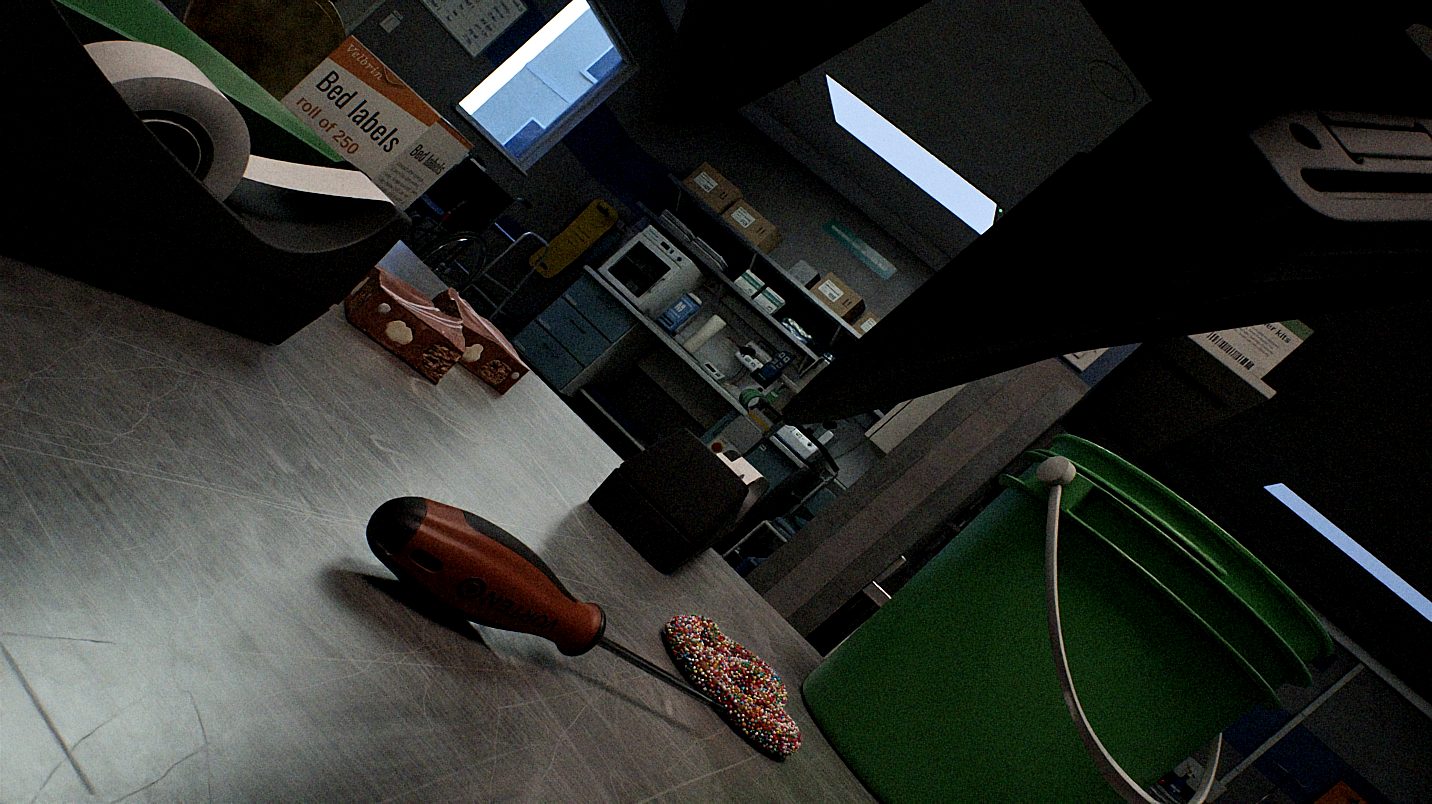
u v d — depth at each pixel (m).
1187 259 0.091
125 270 0.261
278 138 0.476
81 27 0.334
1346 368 3.525
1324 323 3.380
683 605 0.470
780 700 0.413
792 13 0.168
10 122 0.209
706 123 0.187
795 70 0.181
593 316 6.330
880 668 0.464
